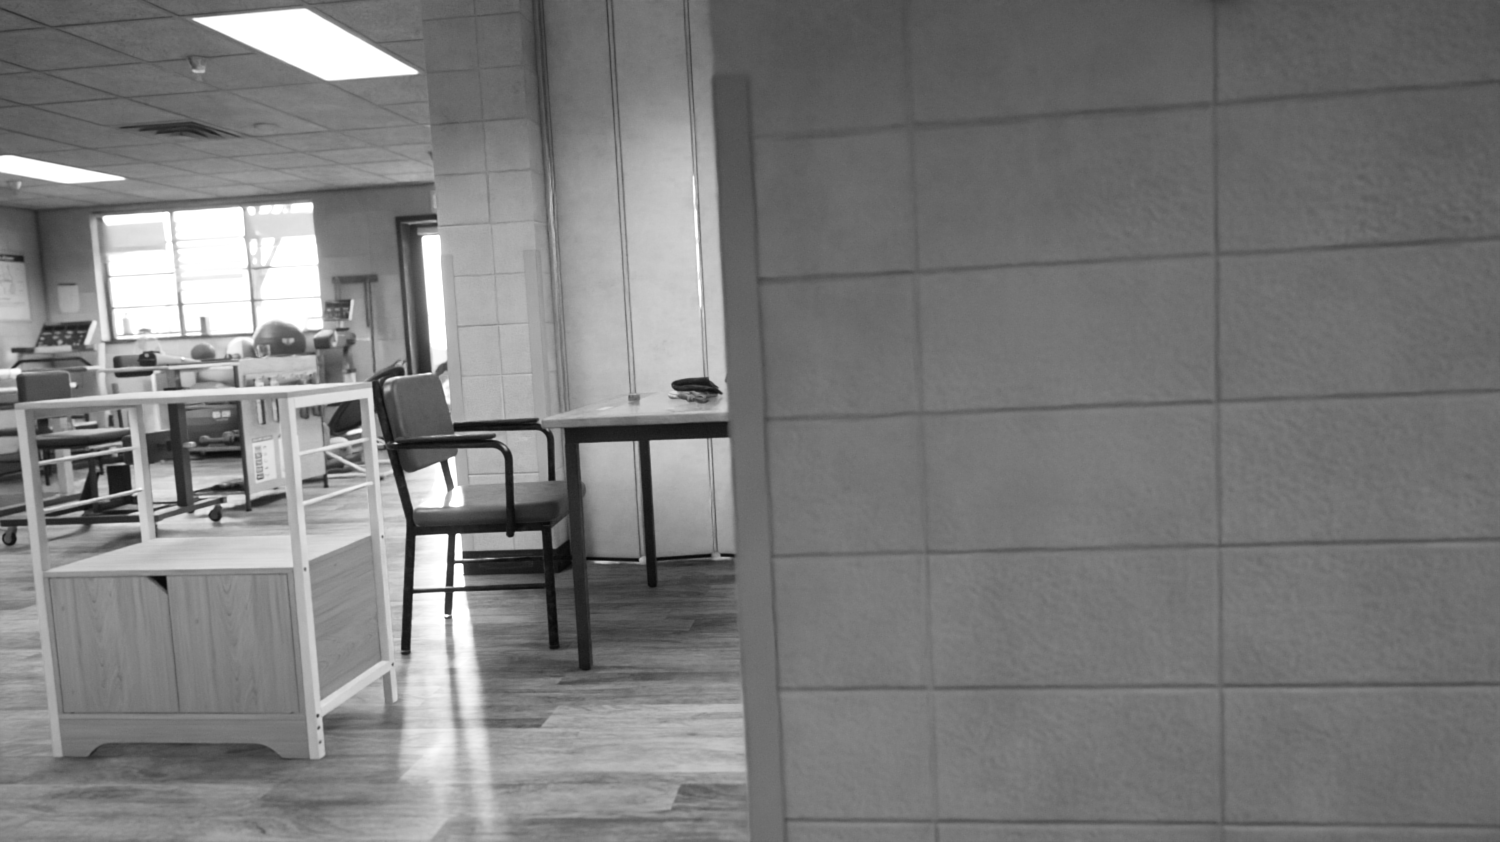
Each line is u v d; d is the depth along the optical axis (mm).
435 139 4059
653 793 2123
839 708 1506
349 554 2599
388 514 5836
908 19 1407
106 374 9986
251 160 7905
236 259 9782
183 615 2407
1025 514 1450
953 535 1464
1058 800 1482
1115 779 1470
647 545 3831
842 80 1424
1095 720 1465
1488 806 1416
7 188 8640
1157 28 1372
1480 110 1337
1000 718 1481
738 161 1446
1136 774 1466
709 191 4133
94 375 10001
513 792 2162
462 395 4142
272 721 2400
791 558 1494
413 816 2075
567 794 2139
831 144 1433
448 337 4123
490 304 4095
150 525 2803
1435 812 1424
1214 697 1444
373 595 2708
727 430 2816
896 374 1452
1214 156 1379
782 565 1496
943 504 1462
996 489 1451
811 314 1458
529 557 3524
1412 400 1379
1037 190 1408
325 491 6920
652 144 4119
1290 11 1352
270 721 2400
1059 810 1483
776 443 1481
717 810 2034
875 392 1458
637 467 4218
